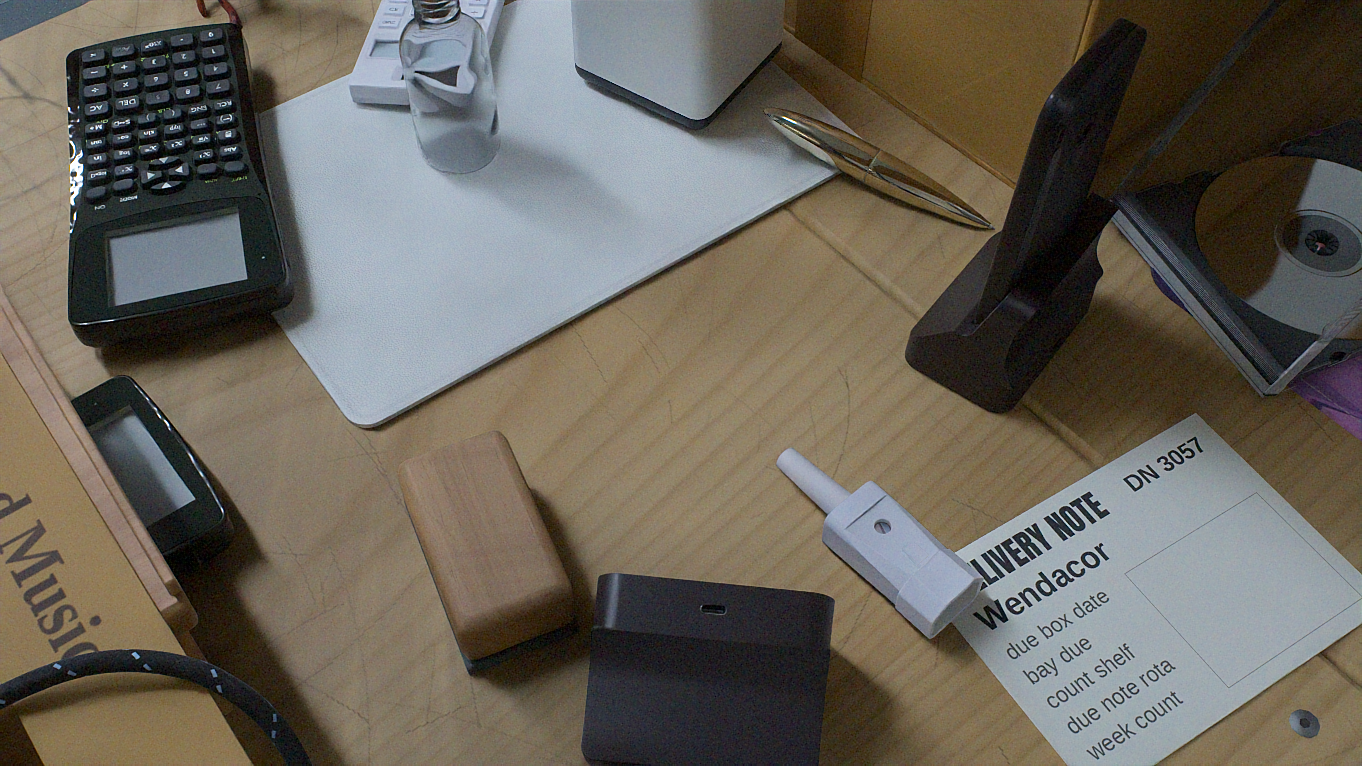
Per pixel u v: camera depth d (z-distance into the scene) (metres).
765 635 0.468
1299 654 0.520
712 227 0.644
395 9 0.717
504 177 0.662
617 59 0.671
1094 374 0.599
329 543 0.547
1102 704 0.507
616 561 0.543
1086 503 0.559
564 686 0.511
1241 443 0.578
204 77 0.670
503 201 0.653
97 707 0.413
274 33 0.729
